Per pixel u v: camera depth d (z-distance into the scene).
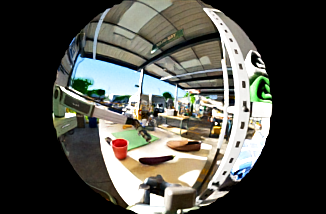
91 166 0.680
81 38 0.824
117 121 0.485
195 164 0.337
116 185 0.156
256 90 0.102
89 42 1.873
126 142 0.406
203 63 4.250
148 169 0.298
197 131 3.405
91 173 0.528
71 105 0.234
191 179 0.231
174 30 2.065
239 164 0.118
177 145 0.501
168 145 0.530
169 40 1.423
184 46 2.476
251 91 0.128
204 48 2.762
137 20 1.629
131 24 1.784
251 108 0.075
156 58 3.794
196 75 6.137
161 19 1.579
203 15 1.041
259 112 0.060
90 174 0.492
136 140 0.598
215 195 0.092
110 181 0.587
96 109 0.371
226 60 0.378
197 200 0.091
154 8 1.126
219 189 0.108
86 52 2.457
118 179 0.193
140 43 2.902
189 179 0.233
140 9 1.110
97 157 0.986
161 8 1.130
